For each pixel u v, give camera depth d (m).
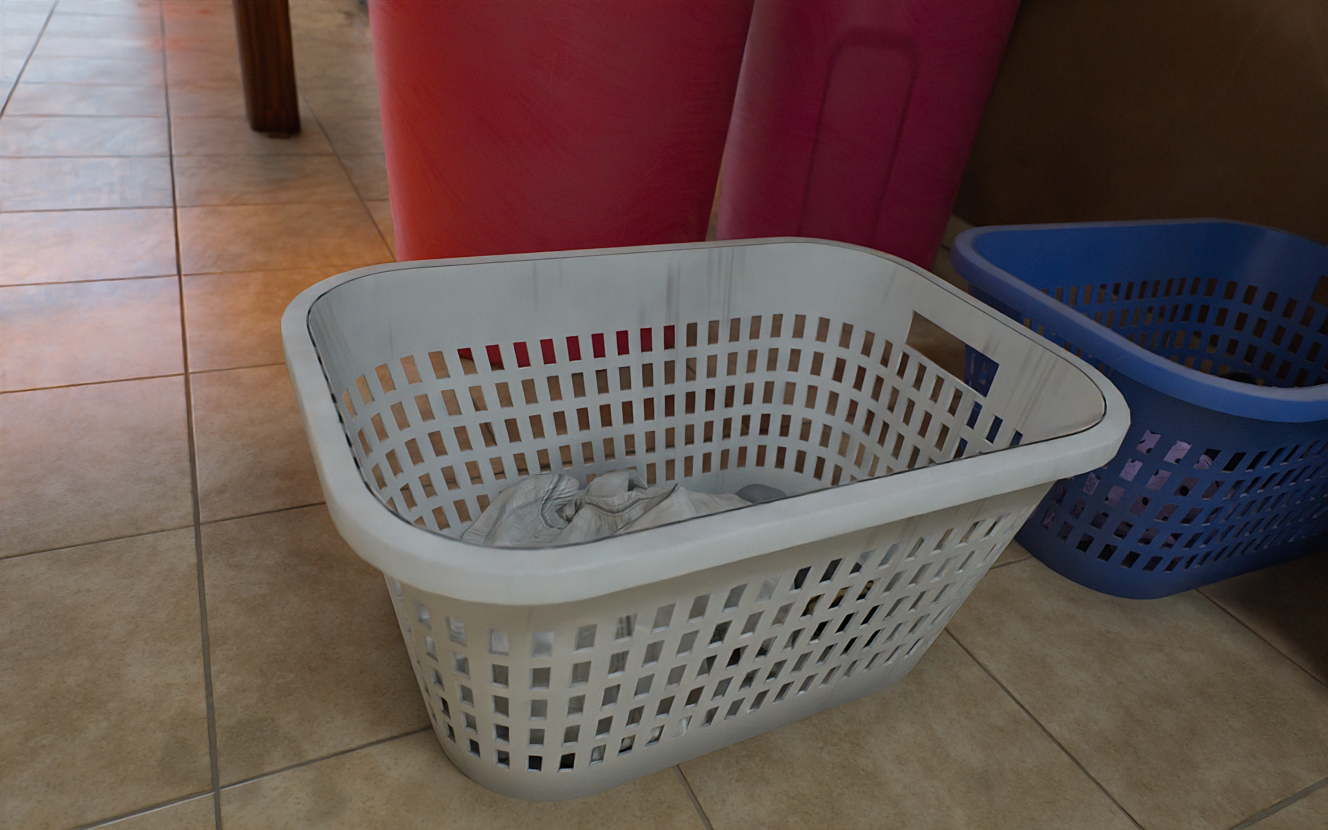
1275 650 0.845
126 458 0.886
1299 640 0.862
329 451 0.474
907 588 0.631
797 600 0.569
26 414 0.929
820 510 0.482
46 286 1.179
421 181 1.034
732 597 0.755
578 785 0.608
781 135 1.405
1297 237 1.102
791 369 1.229
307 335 0.581
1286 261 1.112
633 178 1.010
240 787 0.598
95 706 0.638
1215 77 1.259
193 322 1.142
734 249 0.826
